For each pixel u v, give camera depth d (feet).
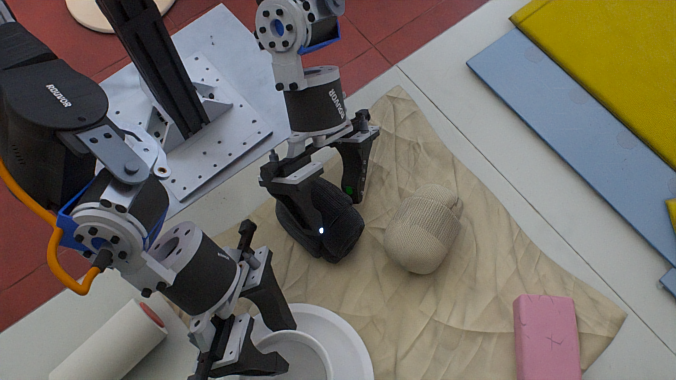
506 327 1.858
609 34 2.255
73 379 1.657
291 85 1.604
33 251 4.869
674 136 2.075
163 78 2.933
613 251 1.956
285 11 1.527
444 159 2.098
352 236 1.837
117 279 1.938
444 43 2.305
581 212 2.013
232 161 3.422
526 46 2.254
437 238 1.816
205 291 1.386
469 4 5.854
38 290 4.735
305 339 1.607
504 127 2.150
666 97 2.138
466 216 2.010
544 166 2.085
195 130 3.472
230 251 1.574
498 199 2.036
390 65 5.573
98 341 1.700
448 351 1.830
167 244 1.442
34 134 1.232
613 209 2.016
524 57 2.234
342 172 2.082
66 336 1.865
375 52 5.635
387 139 2.134
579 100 2.154
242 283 1.486
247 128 3.503
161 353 1.840
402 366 1.814
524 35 2.275
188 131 3.483
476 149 2.117
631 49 2.225
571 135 2.097
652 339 1.840
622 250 1.957
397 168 2.087
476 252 1.959
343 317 1.877
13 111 1.213
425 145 2.121
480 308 1.883
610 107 2.133
